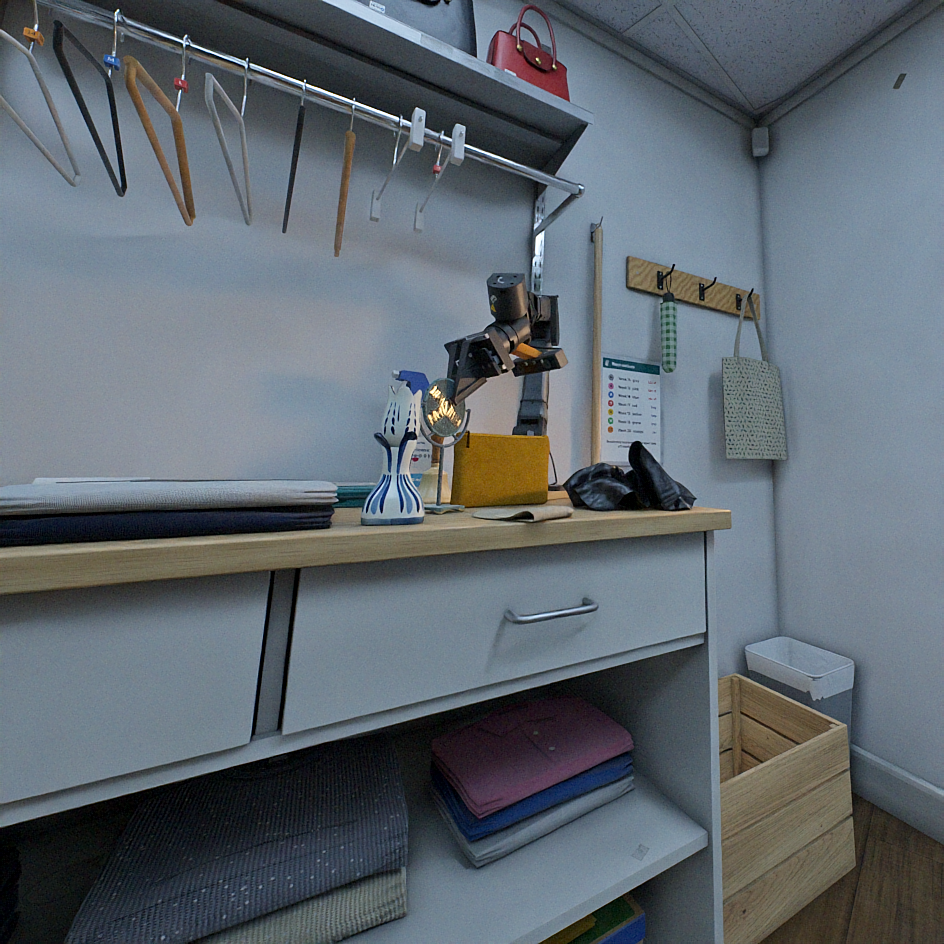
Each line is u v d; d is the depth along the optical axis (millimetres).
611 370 1413
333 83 1044
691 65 1716
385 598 528
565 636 637
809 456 1639
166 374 878
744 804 976
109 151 875
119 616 415
